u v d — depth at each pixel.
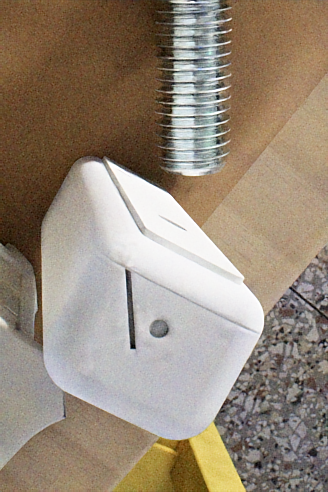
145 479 0.795
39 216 0.220
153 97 0.225
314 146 0.231
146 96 0.225
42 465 0.219
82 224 0.151
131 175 0.205
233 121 0.228
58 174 0.221
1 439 0.136
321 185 0.231
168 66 0.211
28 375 0.137
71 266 0.139
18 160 0.220
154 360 0.125
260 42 0.229
